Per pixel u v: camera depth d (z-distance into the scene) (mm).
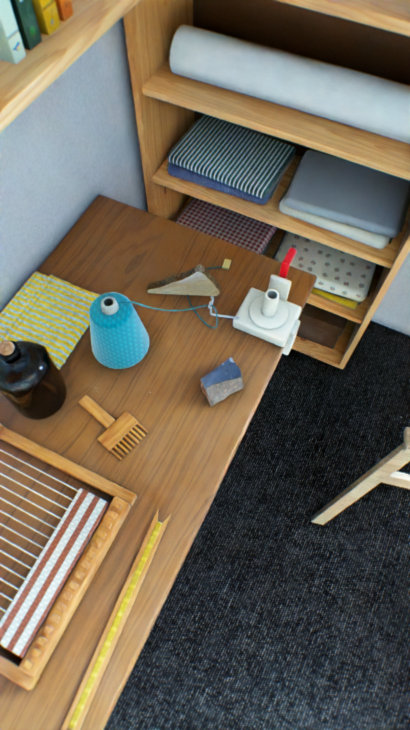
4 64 590
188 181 1416
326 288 1521
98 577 839
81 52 629
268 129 1116
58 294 1091
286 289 1037
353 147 1083
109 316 904
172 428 965
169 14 1156
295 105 1104
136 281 1129
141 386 1007
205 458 938
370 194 1296
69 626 803
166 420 973
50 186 1072
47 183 1059
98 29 641
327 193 1296
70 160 1100
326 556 1551
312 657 1420
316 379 1839
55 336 1041
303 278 1138
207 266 1151
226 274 1141
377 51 1134
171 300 1106
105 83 1102
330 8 823
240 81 1107
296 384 1829
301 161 1362
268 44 1236
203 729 1336
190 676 1396
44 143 997
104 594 826
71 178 1131
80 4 655
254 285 1127
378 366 1867
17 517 883
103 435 949
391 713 1356
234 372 963
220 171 1343
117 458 936
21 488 908
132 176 1394
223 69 1103
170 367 1027
